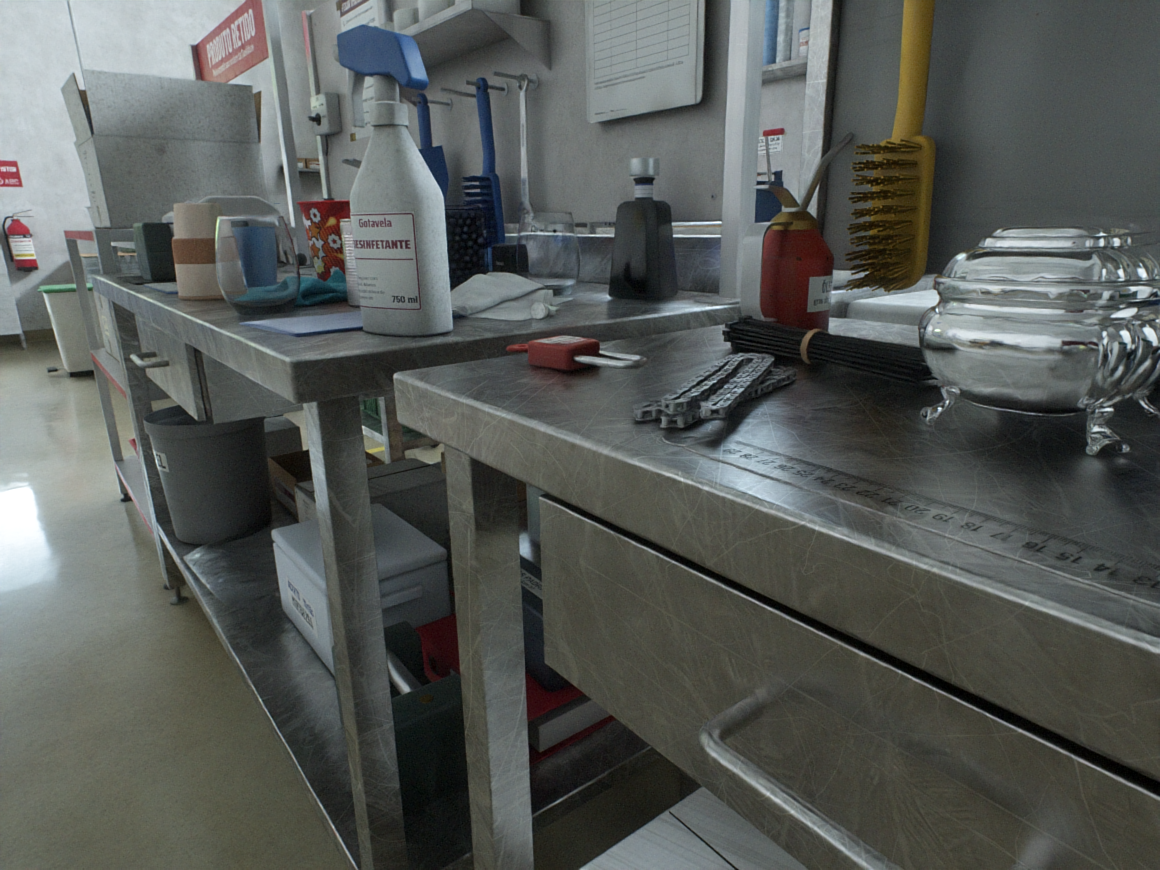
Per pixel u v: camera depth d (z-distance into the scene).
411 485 1.650
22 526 2.511
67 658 1.737
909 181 0.616
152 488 1.868
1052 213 0.591
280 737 1.094
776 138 3.911
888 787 0.275
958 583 0.225
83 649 1.772
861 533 0.253
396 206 0.671
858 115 0.702
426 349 0.677
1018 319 0.319
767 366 0.464
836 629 0.266
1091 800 0.219
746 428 0.380
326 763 1.036
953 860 0.259
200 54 2.526
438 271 0.699
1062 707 0.208
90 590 2.058
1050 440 0.350
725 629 0.328
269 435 2.187
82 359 5.004
